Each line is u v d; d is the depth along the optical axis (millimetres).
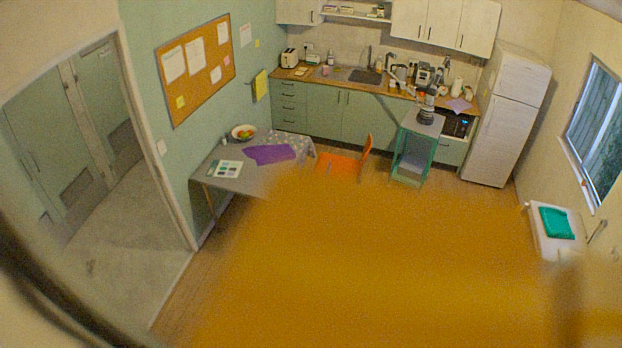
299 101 3463
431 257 293
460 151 3220
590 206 1640
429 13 2589
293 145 2596
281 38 3428
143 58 1508
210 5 1966
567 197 2053
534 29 2471
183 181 2234
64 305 882
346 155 3693
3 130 1477
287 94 3447
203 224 2654
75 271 322
